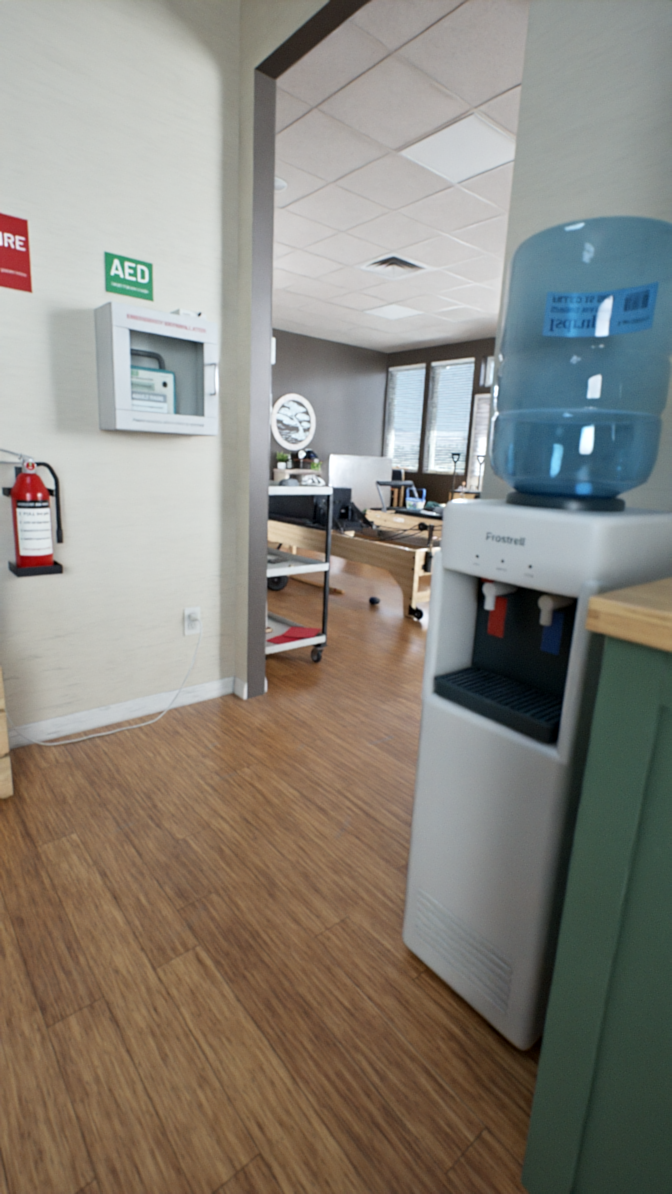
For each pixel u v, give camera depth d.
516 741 0.935
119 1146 0.854
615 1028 0.632
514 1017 0.997
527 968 0.965
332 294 6.632
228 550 2.350
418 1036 1.040
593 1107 0.663
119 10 1.737
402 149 3.473
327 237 4.925
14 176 1.653
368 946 1.227
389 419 10.310
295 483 2.729
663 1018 0.589
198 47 1.899
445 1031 1.051
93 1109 0.900
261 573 2.358
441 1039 1.036
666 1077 0.593
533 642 1.027
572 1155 0.683
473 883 1.036
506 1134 0.894
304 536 4.635
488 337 8.438
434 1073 0.978
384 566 3.956
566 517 0.832
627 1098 0.629
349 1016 1.071
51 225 1.734
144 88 1.821
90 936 1.218
